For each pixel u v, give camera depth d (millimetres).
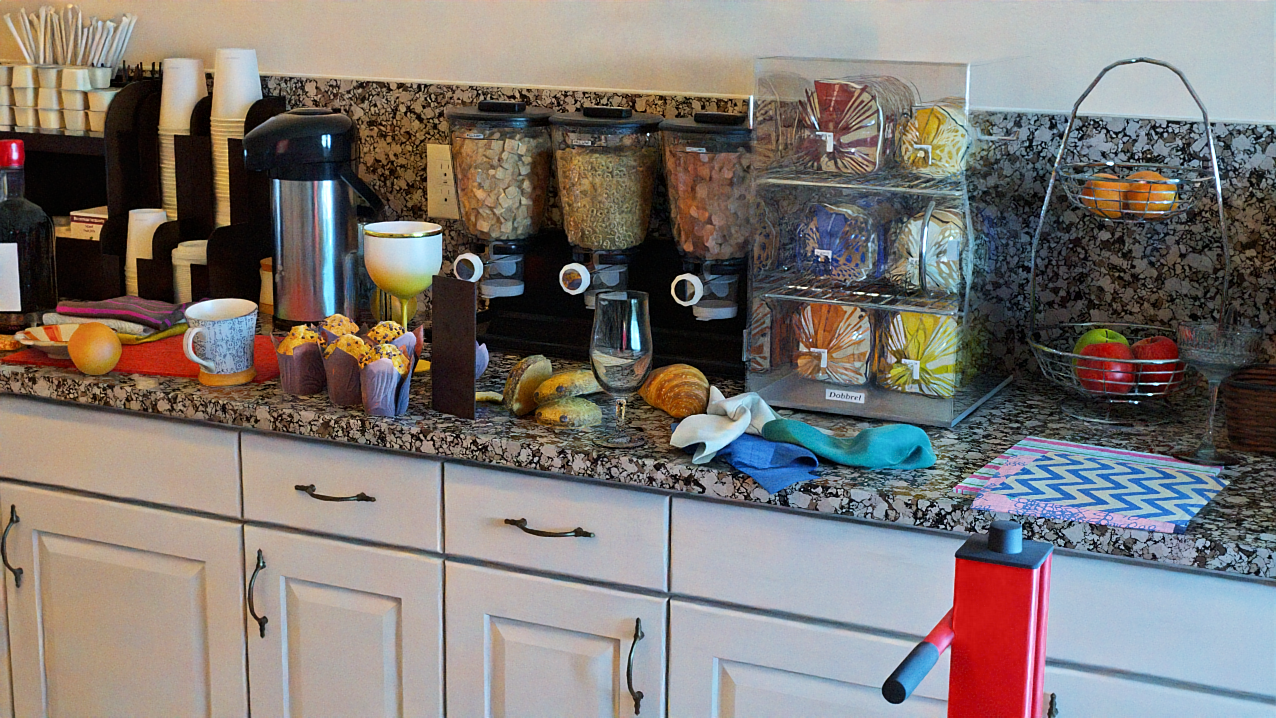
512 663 2264
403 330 2432
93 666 2573
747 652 2118
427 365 2555
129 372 2504
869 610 2041
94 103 2944
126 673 2548
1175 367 2237
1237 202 2376
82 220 2989
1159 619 1901
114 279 2934
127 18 3083
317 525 2354
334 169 2733
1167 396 2301
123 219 2973
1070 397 2411
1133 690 1928
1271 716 1870
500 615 2257
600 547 2177
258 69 3023
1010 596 1489
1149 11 2397
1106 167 2440
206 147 2933
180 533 2456
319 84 2954
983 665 1510
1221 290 2406
